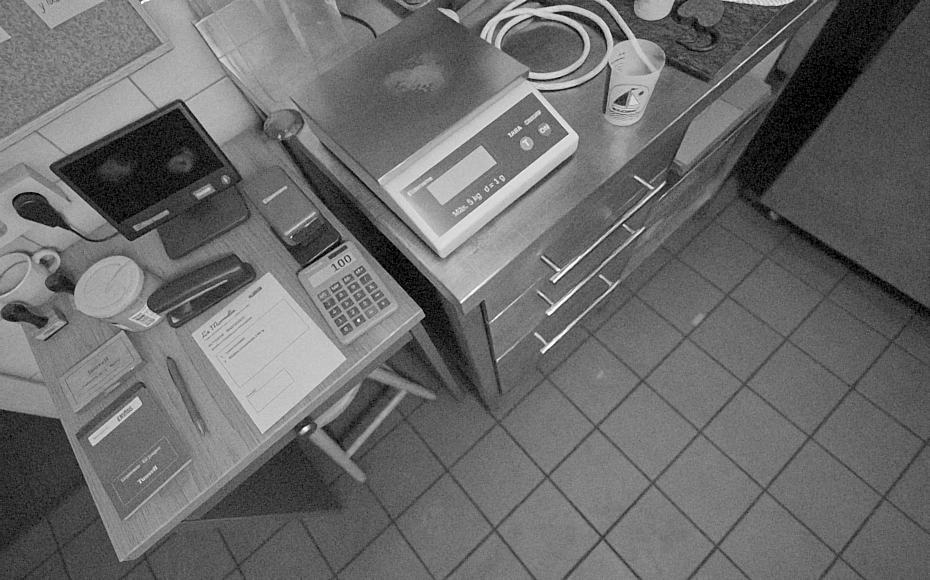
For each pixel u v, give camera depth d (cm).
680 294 142.1
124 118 71.6
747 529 114.2
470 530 121.0
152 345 68.6
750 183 156.1
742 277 142.1
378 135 52.2
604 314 142.1
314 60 70.7
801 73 108.8
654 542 115.2
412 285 83.1
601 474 123.1
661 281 144.6
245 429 61.5
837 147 108.6
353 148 51.8
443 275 52.2
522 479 124.8
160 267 74.5
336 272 68.2
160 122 64.2
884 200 108.4
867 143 103.0
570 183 55.6
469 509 123.1
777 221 148.9
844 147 107.4
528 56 65.8
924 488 113.6
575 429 128.7
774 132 140.5
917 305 132.6
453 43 57.4
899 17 140.2
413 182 51.0
